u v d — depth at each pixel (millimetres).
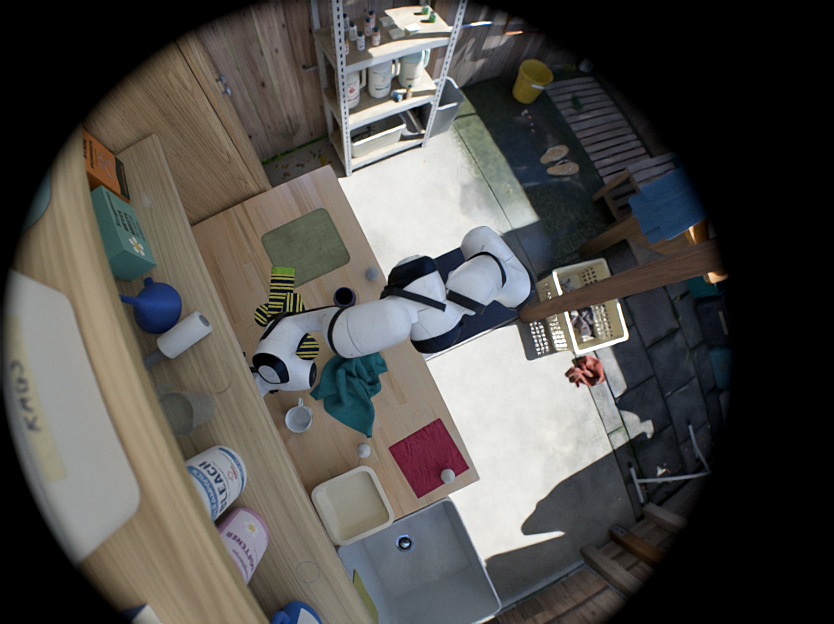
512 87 2100
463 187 2096
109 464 285
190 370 661
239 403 659
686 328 2064
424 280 634
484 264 678
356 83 1462
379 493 1014
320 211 1129
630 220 1581
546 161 2054
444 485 1086
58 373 266
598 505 1988
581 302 1435
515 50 1867
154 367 661
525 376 2031
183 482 320
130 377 323
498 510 1982
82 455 256
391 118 1954
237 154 919
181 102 663
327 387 1068
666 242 1473
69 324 307
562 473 1998
